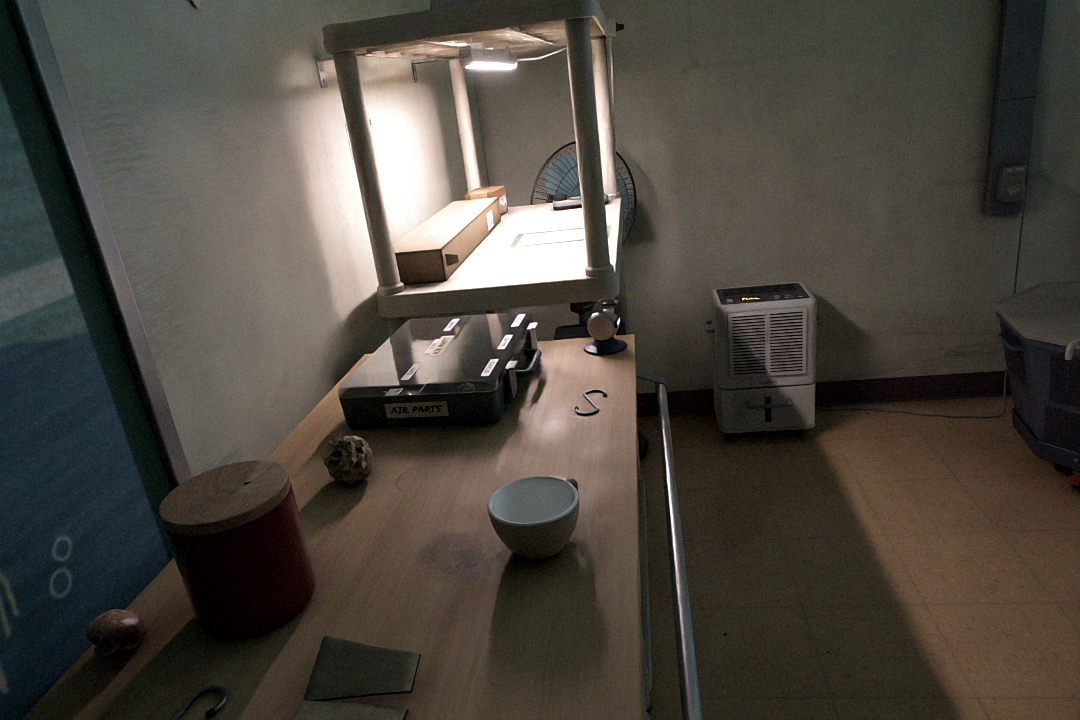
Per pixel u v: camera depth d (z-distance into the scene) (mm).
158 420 821
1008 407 2810
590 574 677
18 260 663
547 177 2392
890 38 2511
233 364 1019
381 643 624
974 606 1868
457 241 1519
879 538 2168
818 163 2683
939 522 2204
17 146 671
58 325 703
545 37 1704
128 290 788
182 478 855
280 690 587
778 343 2617
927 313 2833
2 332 642
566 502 727
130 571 775
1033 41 2426
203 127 987
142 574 792
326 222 1352
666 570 2148
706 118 2672
